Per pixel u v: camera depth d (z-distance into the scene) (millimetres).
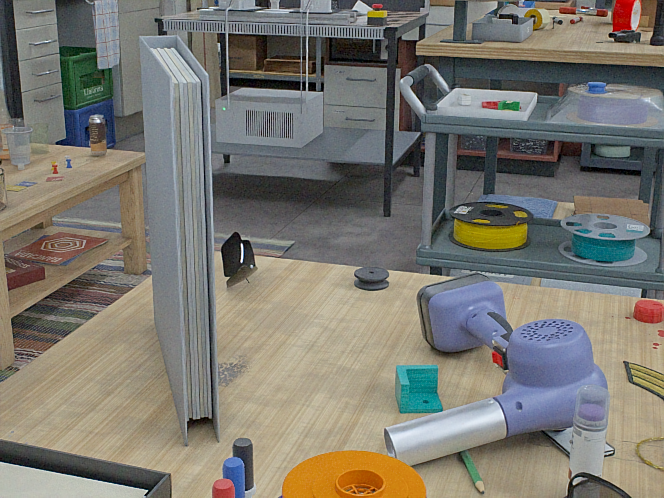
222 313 1097
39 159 3175
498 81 3462
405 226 3960
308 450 812
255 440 826
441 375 951
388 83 3908
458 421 777
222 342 1020
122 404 886
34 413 868
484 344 986
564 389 789
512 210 2322
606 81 2345
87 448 811
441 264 2176
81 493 718
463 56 2371
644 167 3408
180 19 4042
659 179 2375
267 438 830
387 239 3792
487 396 909
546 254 2211
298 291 1166
